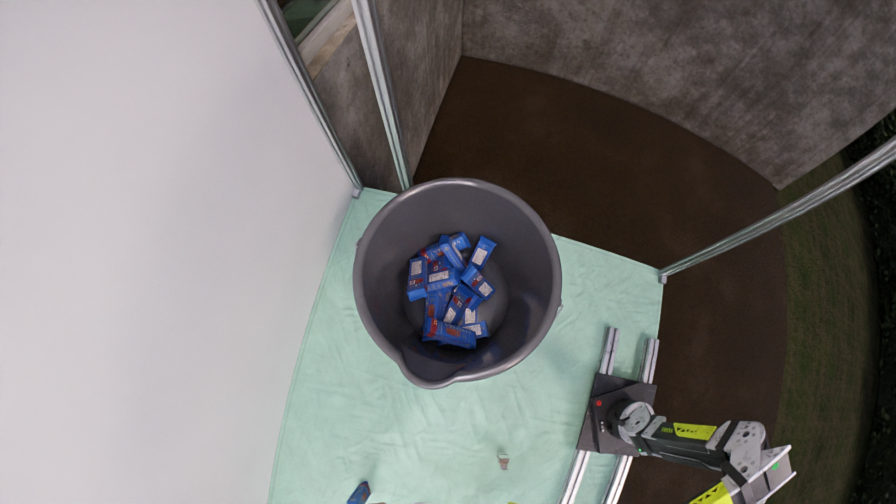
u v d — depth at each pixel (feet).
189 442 1.139
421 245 2.268
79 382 0.519
